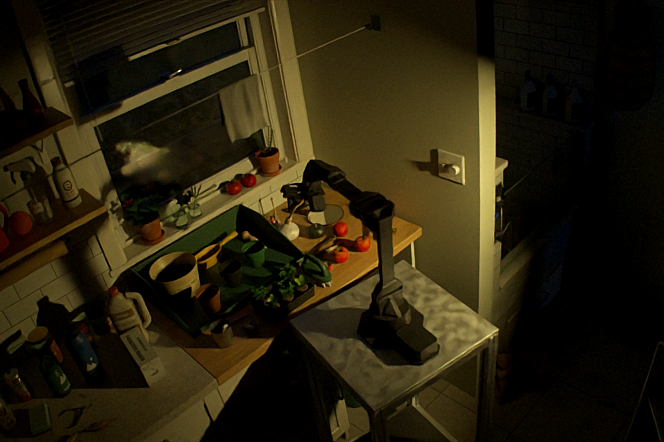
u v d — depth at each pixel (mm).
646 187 2710
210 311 2037
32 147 1752
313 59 2345
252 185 2462
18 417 1715
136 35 1904
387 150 2289
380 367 1692
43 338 1815
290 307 1989
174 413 1701
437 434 2243
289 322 1965
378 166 2377
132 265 2150
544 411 2525
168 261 2201
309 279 2145
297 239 2371
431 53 1888
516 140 3086
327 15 2156
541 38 2752
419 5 1822
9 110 1658
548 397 2587
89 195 1848
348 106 2331
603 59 2567
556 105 2804
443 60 1866
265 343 1895
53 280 1940
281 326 1953
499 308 2622
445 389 2734
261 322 1983
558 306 3079
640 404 1876
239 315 2027
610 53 2465
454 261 2312
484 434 2031
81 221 1733
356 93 2258
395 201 2405
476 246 2177
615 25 2373
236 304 2049
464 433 2503
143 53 1934
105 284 2101
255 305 1998
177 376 1812
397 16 1913
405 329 1735
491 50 1804
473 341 1723
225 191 2479
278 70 2383
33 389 1819
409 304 1890
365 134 2339
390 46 2005
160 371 1784
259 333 1938
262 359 1951
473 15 1692
